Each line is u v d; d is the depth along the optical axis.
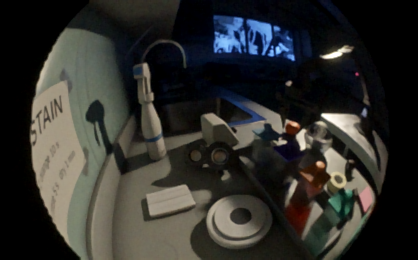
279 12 1.885
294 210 0.201
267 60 2.330
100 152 0.255
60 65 0.081
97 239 0.105
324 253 0.087
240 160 0.325
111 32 0.275
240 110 0.709
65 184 0.100
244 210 0.199
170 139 0.469
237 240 0.157
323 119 0.545
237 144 0.422
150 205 0.231
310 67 0.345
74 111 0.158
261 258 0.136
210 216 0.199
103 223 0.151
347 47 0.247
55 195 0.061
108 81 0.325
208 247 0.167
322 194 0.206
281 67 2.437
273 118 0.583
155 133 0.341
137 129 0.549
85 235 0.091
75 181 0.132
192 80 1.700
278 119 0.572
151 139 0.339
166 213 0.221
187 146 0.320
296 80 2.116
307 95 2.190
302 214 0.187
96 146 0.240
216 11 1.781
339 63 1.946
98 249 0.088
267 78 1.994
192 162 0.314
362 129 0.358
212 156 0.306
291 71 2.326
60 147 0.107
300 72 0.384
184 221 0.212
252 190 0.267
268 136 0.290
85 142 0.194
